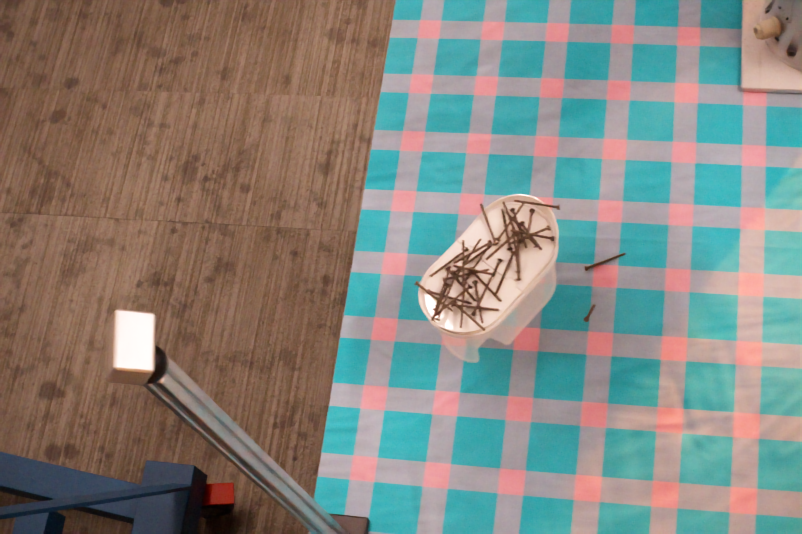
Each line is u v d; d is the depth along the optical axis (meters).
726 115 1.522
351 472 1.413
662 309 1.433
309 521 1.230
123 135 2.542
